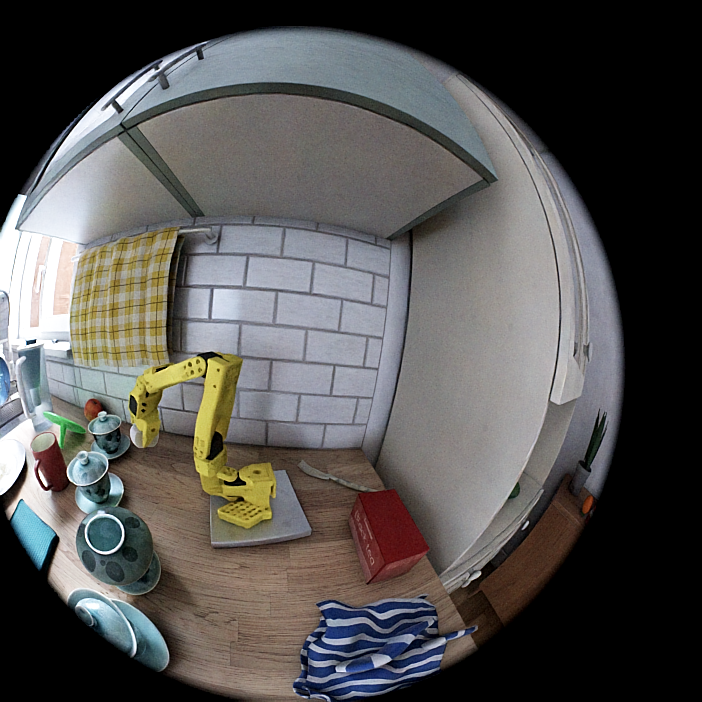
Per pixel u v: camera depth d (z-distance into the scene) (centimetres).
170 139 11.2
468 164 10.3
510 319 17.2
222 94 6.5
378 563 16.4
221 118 10.3
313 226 39.9
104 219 24.3
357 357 47.3
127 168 13.0
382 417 52.2
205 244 38.4
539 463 30.8
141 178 17.1
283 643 7.9
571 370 8.5
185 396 45.3
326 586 17.0
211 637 6.7
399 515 22.4
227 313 42.4
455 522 20.8
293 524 26.6
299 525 26.5
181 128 10.0
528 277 12.7
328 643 7.3
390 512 23.2
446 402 30.5
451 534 20.4
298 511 29.4
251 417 48.0
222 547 21.2
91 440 32.1
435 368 34.5
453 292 29.1
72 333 30.9
